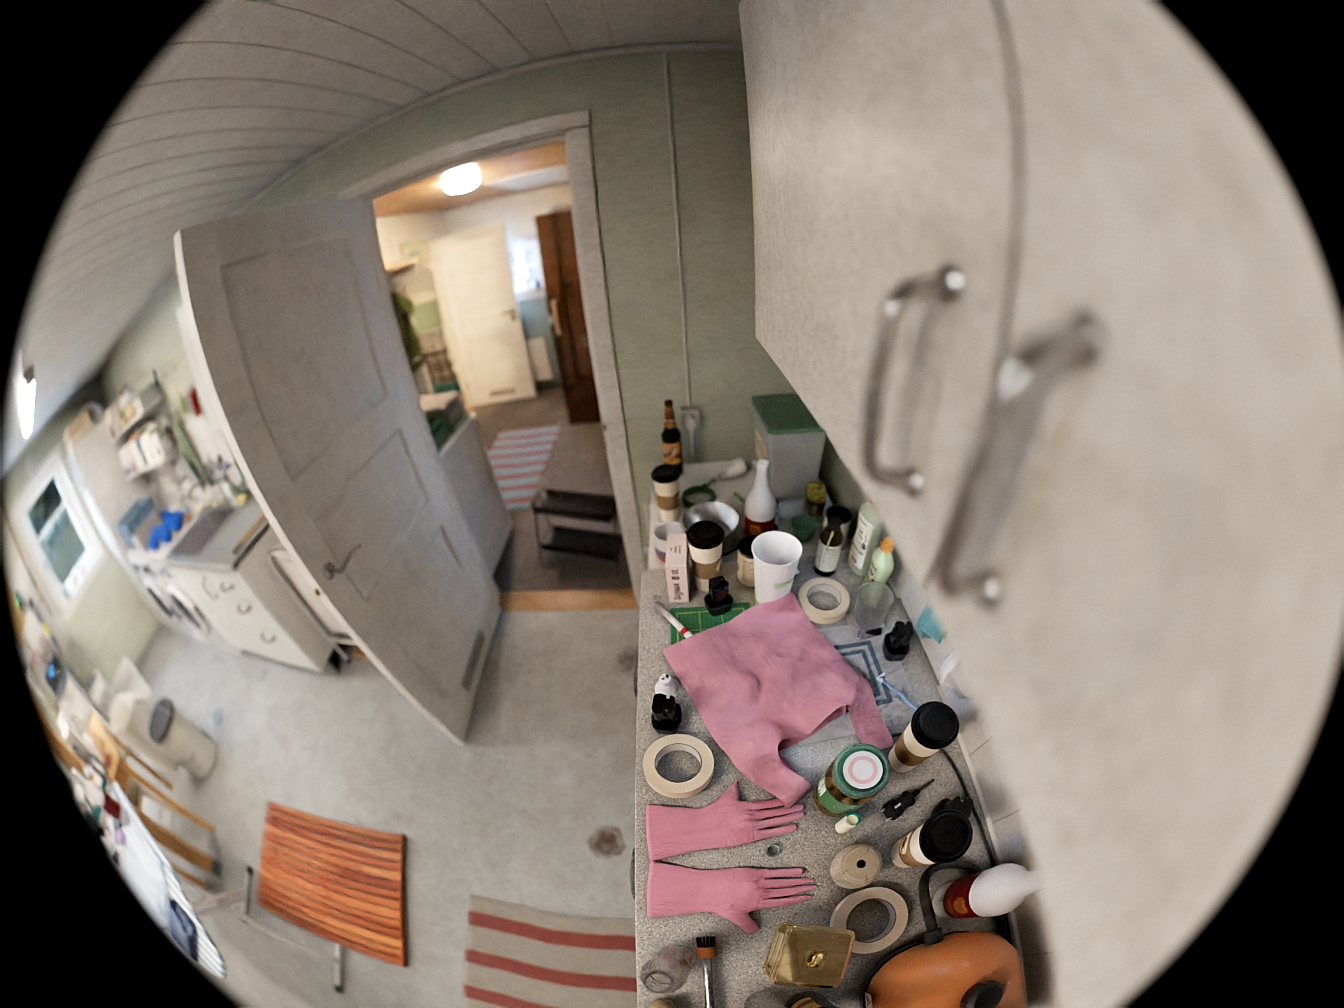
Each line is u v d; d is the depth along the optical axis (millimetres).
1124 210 60
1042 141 81
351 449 1045
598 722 1563
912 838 399
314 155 762
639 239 1143
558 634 1951
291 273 705
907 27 112
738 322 1309
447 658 1481
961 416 190
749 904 413
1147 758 56
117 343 763
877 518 924
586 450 3441
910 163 176
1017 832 365
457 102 803
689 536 912
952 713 502
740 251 1174
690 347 1354
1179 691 52
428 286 3874
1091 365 98
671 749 658
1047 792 102
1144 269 62
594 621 2014
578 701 1646
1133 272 67
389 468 1253
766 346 648
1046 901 68
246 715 1281
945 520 213
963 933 248
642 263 1187
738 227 1129
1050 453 127
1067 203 84
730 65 812
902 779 561
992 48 73
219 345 505
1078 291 95
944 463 211
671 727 680
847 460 364
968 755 560
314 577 840
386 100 668
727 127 940
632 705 1628
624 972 706
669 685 752
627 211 1089
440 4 326
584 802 1270
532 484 3057
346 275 946
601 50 755
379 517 1180
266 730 1254
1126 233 63
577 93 849
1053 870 76
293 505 788
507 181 2695
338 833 929
